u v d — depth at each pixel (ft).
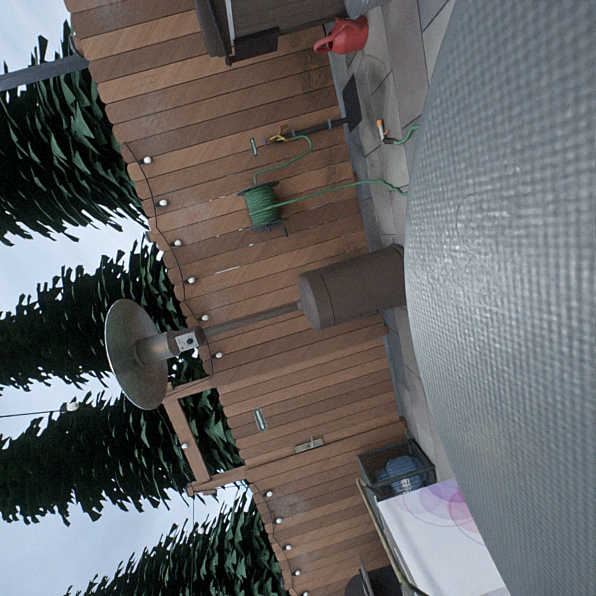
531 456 1.208
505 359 1.193
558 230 0.833
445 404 1.827
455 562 3.796
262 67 7.523
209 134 7.754
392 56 5.253
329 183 8.329
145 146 7.675
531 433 1.170
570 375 0.928
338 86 7.897
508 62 0.833
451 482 5.069
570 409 0.964
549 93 0.754
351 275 6.701
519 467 1.303
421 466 9.521
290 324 9.173
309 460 10.396
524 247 0.957
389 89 5.638
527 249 0.948
